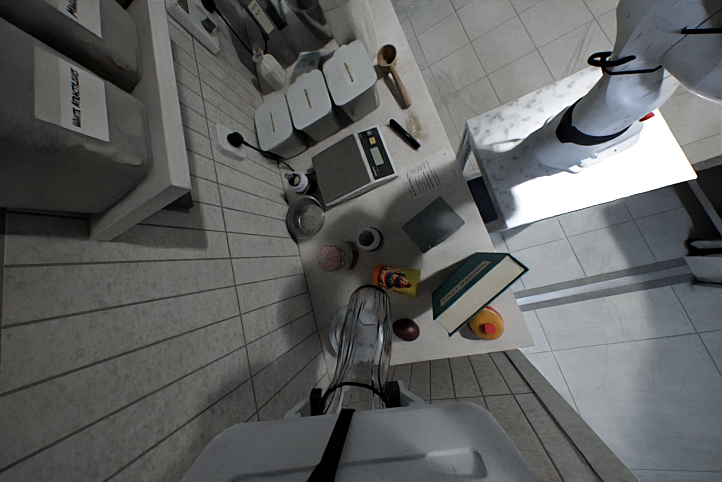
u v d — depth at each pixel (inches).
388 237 24.29
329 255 21.46
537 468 12.78
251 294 19.30
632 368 40.11
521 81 50.34
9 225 9.08
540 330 45.54
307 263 28.03
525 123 23.88
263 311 19.90
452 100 55.78
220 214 19.07
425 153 23.47
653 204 40.73
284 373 19.77
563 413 15.59
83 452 8.92
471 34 55.29
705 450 36.22
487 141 25.14
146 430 10.74
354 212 26.09
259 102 32.08
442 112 56.49
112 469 9.44
